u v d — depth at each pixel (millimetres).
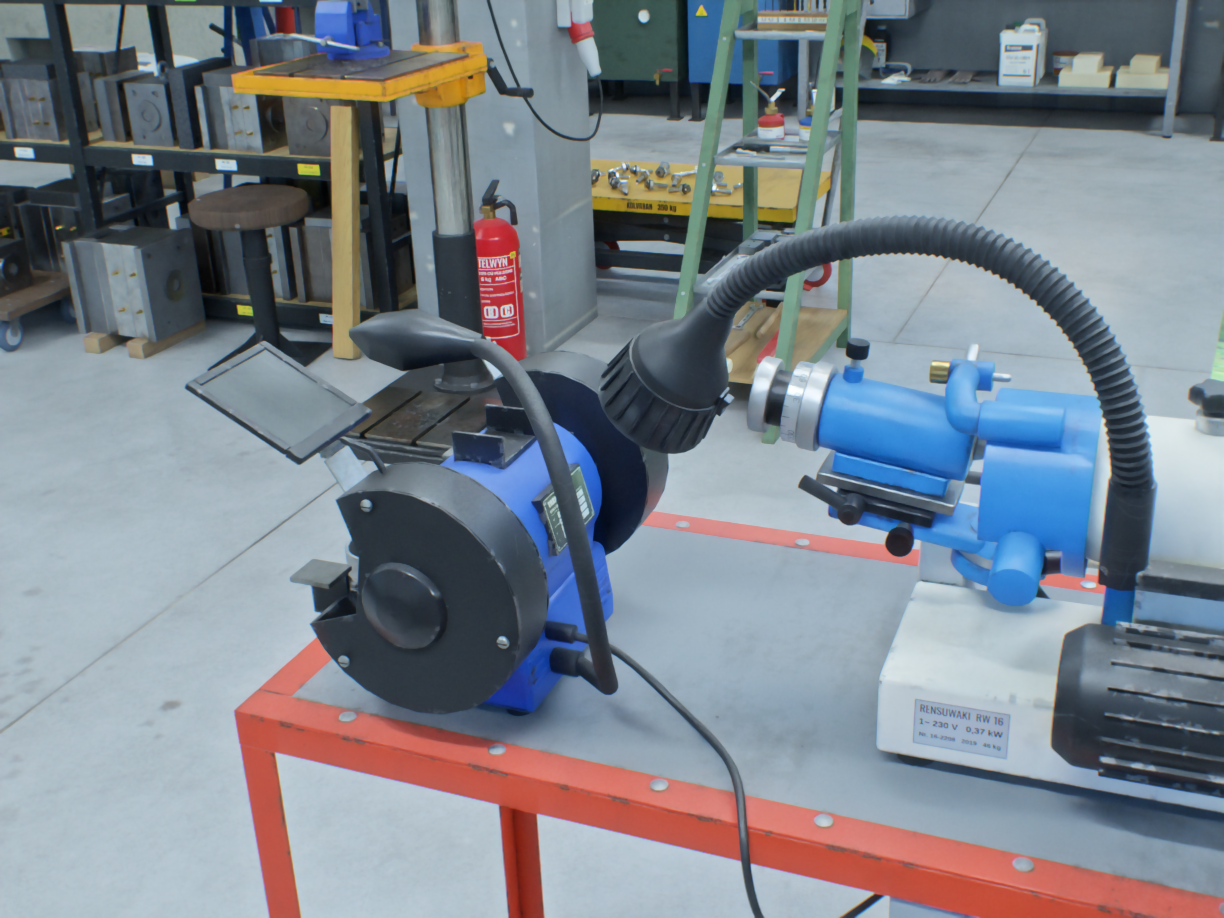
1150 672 956
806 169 3769
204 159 4503
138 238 4470
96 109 5009
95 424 4006
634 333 4535
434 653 1111
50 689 2768
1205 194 5829
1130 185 6009
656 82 7523
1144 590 976
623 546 1481
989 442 1034
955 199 5907
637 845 2284
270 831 1274
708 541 1484
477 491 1090
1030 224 5519
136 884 2245
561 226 4353
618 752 1156
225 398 4151
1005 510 1029
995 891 1004
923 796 1090
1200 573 969
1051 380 4036
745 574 1417
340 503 1089
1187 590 965
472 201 3831
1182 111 7320
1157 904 974
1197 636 989
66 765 2540
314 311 4567
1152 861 1014
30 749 2588
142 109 4585
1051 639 1130
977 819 1063
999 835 1046
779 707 1205
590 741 1171
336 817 2378
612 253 4675
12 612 3049
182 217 4691
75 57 4959
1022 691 1066
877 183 6206
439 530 1062
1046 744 1064
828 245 1008
